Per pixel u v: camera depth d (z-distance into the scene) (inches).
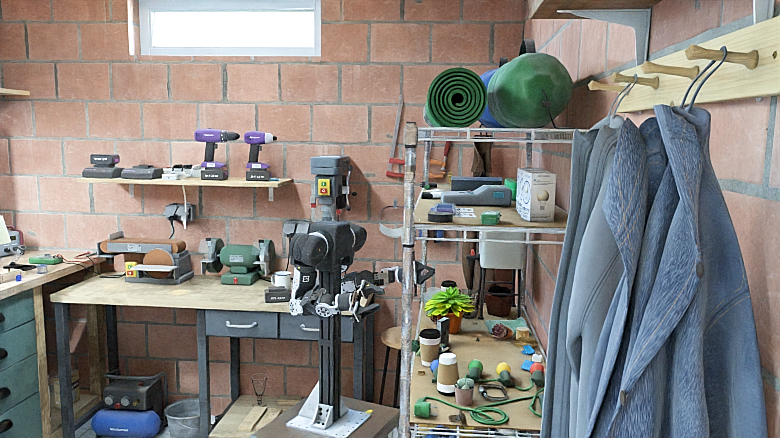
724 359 27.70
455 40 119.15
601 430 30.56
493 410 62.63
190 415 125.13
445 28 119.02
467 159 122.10
